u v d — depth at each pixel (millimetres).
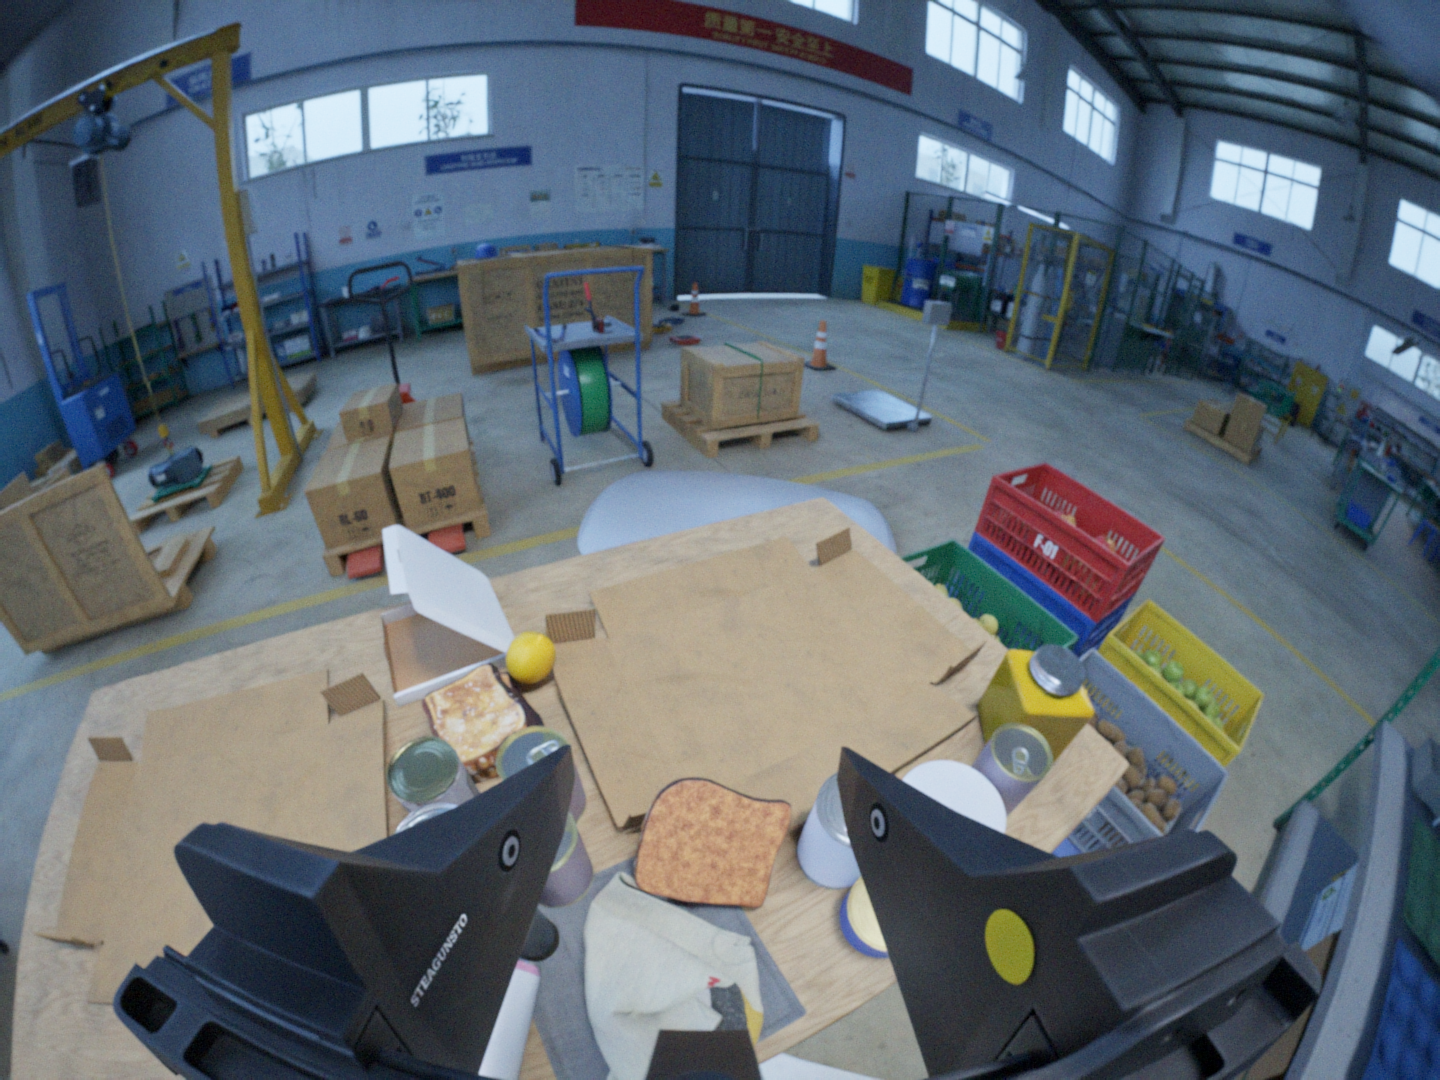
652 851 416
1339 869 678
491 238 6118
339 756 507
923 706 612
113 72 786
